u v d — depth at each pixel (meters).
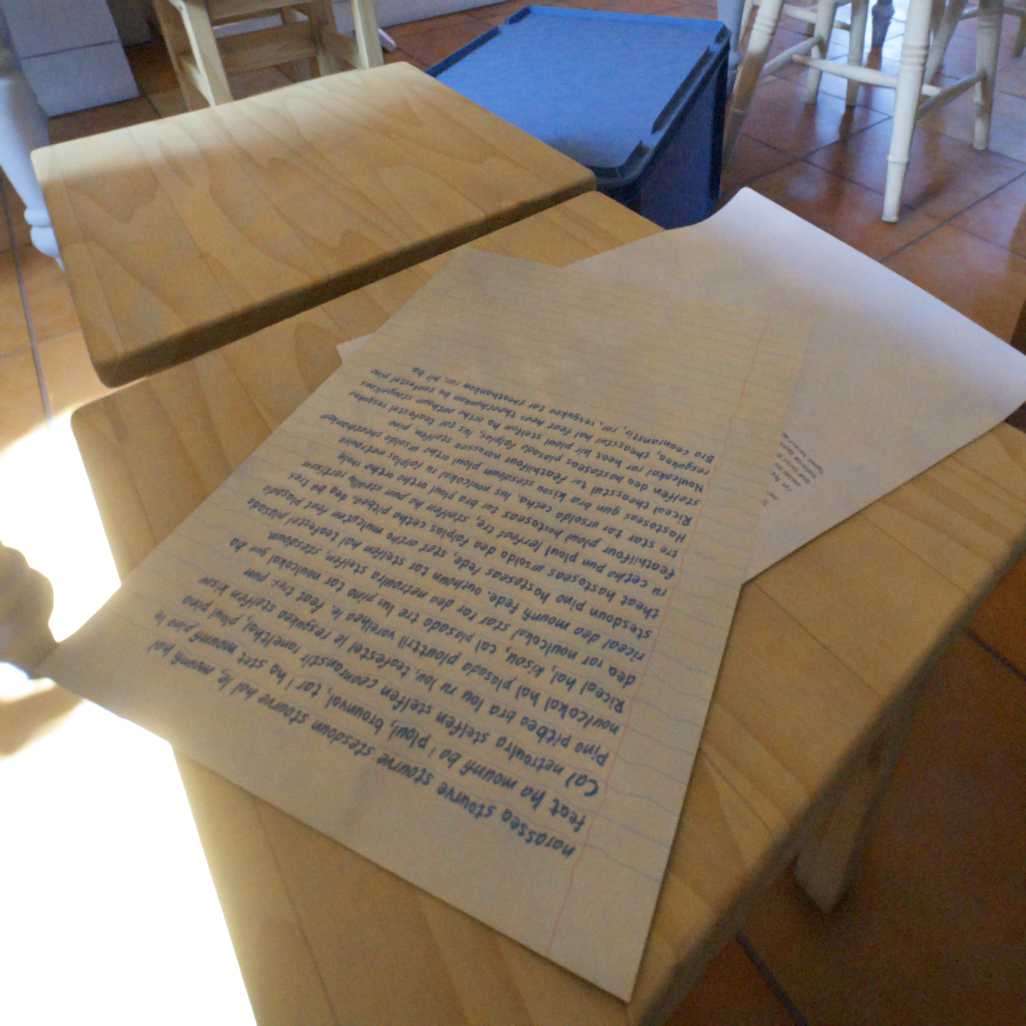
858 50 1.741
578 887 0.201
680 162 1.118
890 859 0.570
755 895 0.367
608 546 0.289
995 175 1.490
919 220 1.353
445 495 0.311
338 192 0.537
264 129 0.633
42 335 1.125
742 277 0.438
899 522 0.297
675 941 0.193
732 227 0.485
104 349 0.396
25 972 0.526
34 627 0.653
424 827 0.214
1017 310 1.129
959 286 1.183
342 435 0.340
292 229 0.495
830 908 0.535
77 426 0.350
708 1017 0.500
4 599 0.630
